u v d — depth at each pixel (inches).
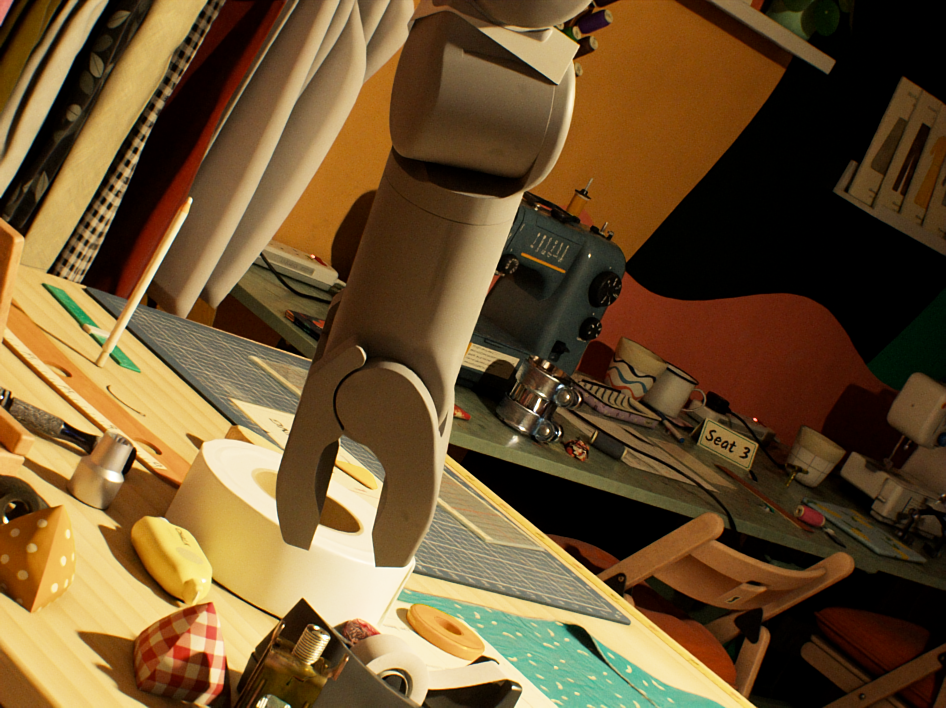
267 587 58.09
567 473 136.78
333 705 50.79
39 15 104.33
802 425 182.31
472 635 64.95
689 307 182.58
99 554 55.60
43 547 50.25
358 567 58.52
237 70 115.72
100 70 107.77
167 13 108.93
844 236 191.64
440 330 43.78
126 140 113.11
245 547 58.06
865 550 168.39
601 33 160.65
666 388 174.09
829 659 189.97
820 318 195.22
